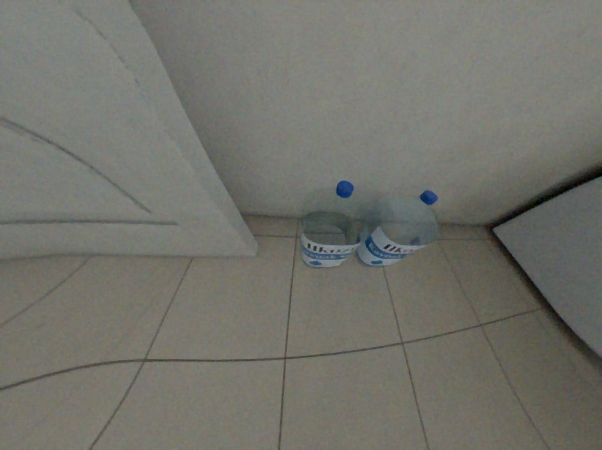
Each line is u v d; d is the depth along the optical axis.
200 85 0.212
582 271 0.400
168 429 0.209
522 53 0.188
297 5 0.154
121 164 0.139
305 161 0.356
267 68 0.206
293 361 0.305
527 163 0.384
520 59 0.195
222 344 0.299
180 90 0.213
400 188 0.457
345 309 0.395
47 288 0.286
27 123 0.104
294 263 0.454
